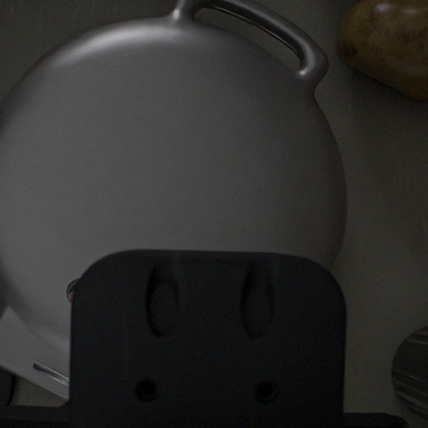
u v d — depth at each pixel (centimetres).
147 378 11.5
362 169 48.4
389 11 42.3
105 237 37.7
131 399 11.5
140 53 38.9
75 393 11.5
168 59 39.0
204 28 40.1
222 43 39.8
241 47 40.0
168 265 11.6
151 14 48.1
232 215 38.4
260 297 11.8
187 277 11.6
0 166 37.9
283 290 11.7
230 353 11.6
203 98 38.8
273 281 11.7
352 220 48.1
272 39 48.6
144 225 37.9
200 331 11.6
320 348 11.6
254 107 39.1
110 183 38.0
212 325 11.6
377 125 48.8
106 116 38.3
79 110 38.2
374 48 42.7
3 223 37.6
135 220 37.9
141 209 38.0
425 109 49.2
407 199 48.5
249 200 38.5
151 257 11.6
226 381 11.6
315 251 39.1
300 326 11.6
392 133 48.8
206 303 11.6
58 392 37.9
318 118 40.3
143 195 38.1
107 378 11.5
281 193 38.8
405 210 48.4
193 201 38.3
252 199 38.6
